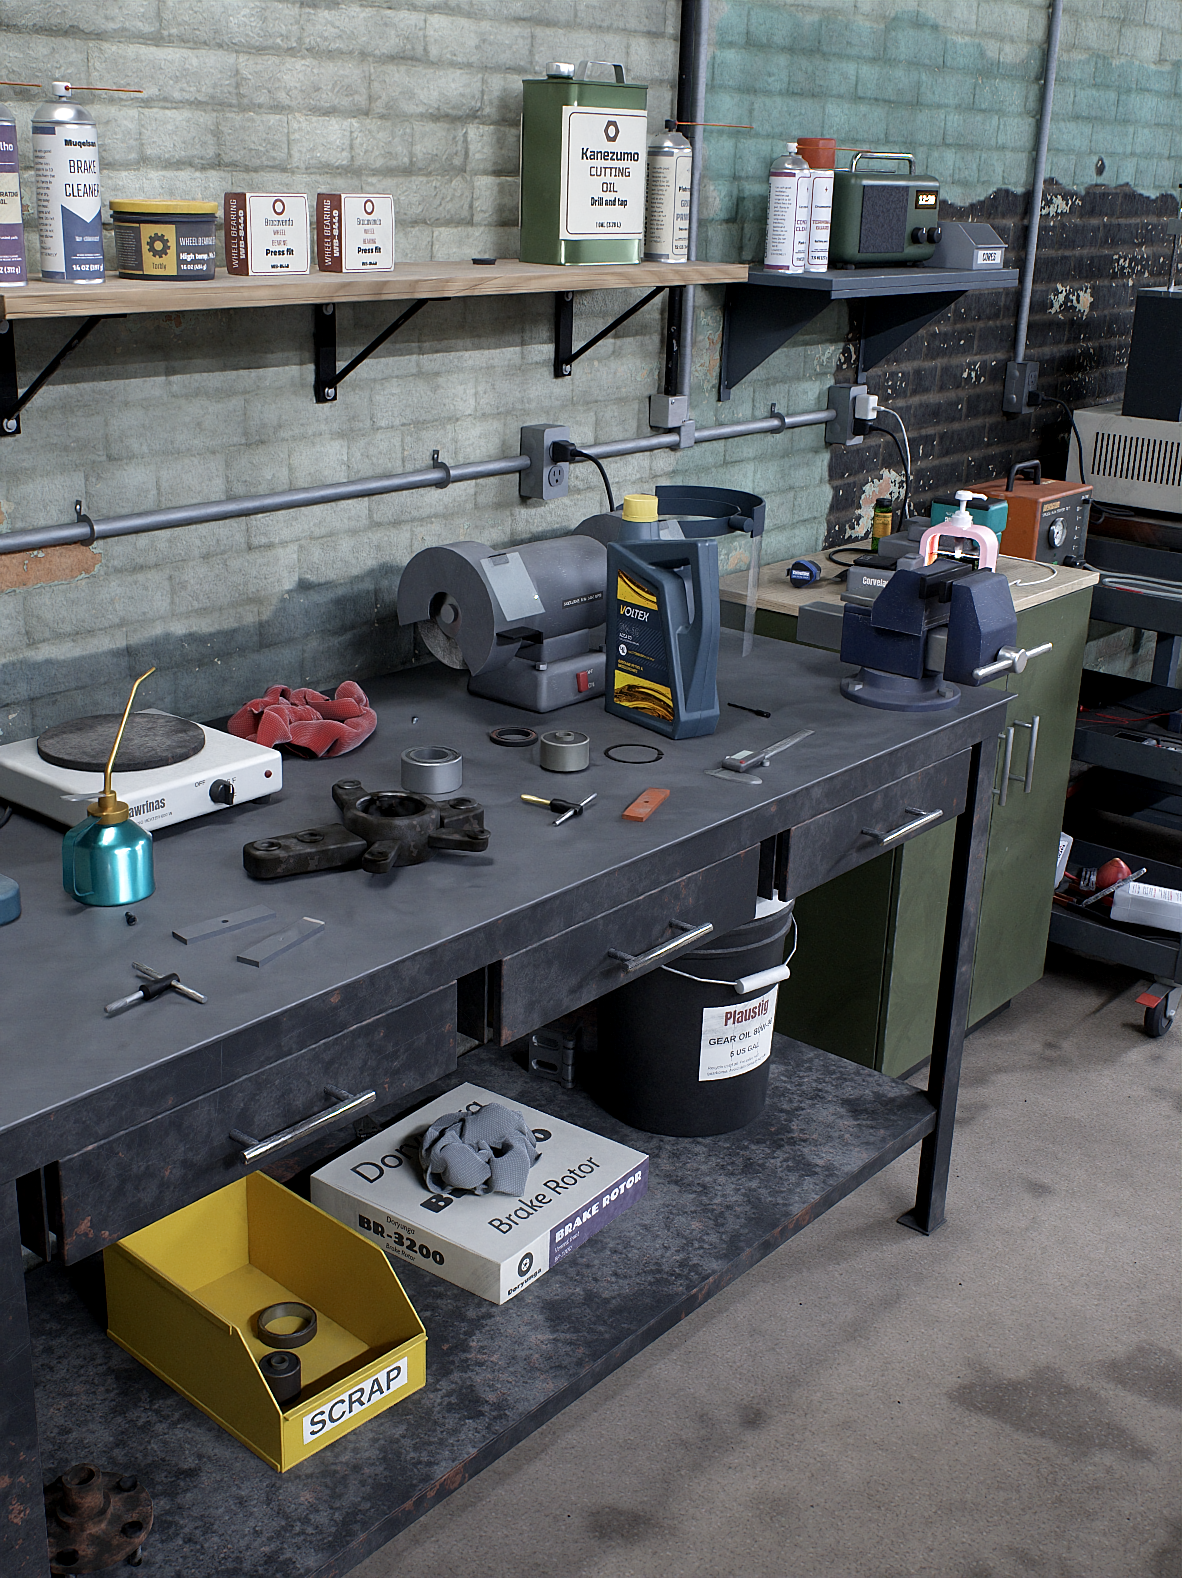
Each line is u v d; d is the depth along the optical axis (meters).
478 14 2.408
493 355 2.590
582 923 1.881
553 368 2.697
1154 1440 2.365
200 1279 2.241
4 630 2.070
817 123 3.066
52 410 2.054
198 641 2.296
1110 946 3.483
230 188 2.167
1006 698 2.524
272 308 2.258
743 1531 2.184
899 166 3.296
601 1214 2.391
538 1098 2.730
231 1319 2.186
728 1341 2.534
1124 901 3.558
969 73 3.416
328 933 1.695
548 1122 2.543
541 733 2.302
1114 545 3.718
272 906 1.751
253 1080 1.556
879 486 3.517
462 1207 2.331
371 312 2.389
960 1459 2.318
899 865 2.934
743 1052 2.605
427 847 1.868
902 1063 3.113
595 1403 2.399
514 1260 2.236
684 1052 2.577
